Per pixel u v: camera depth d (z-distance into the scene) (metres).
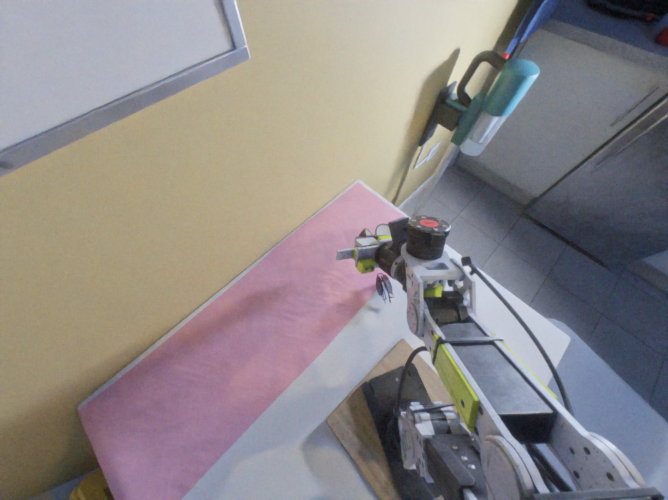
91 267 0.353
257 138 0.418
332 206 0.767
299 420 0.518
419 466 0.335
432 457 0.296
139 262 0.408
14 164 0.223
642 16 0.968
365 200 0.778
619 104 1.031
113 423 0.511
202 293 0.601
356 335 0.595
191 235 0.452
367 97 0.569
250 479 0.475
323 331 0.598
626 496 0.145
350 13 0.391
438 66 0.724
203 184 0.399
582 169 1.227
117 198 0.318
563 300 1.374
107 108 0.245
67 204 0.283
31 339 0.358
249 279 0.658
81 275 0.350
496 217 1.624
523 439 0.210
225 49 0.290
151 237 0.393
